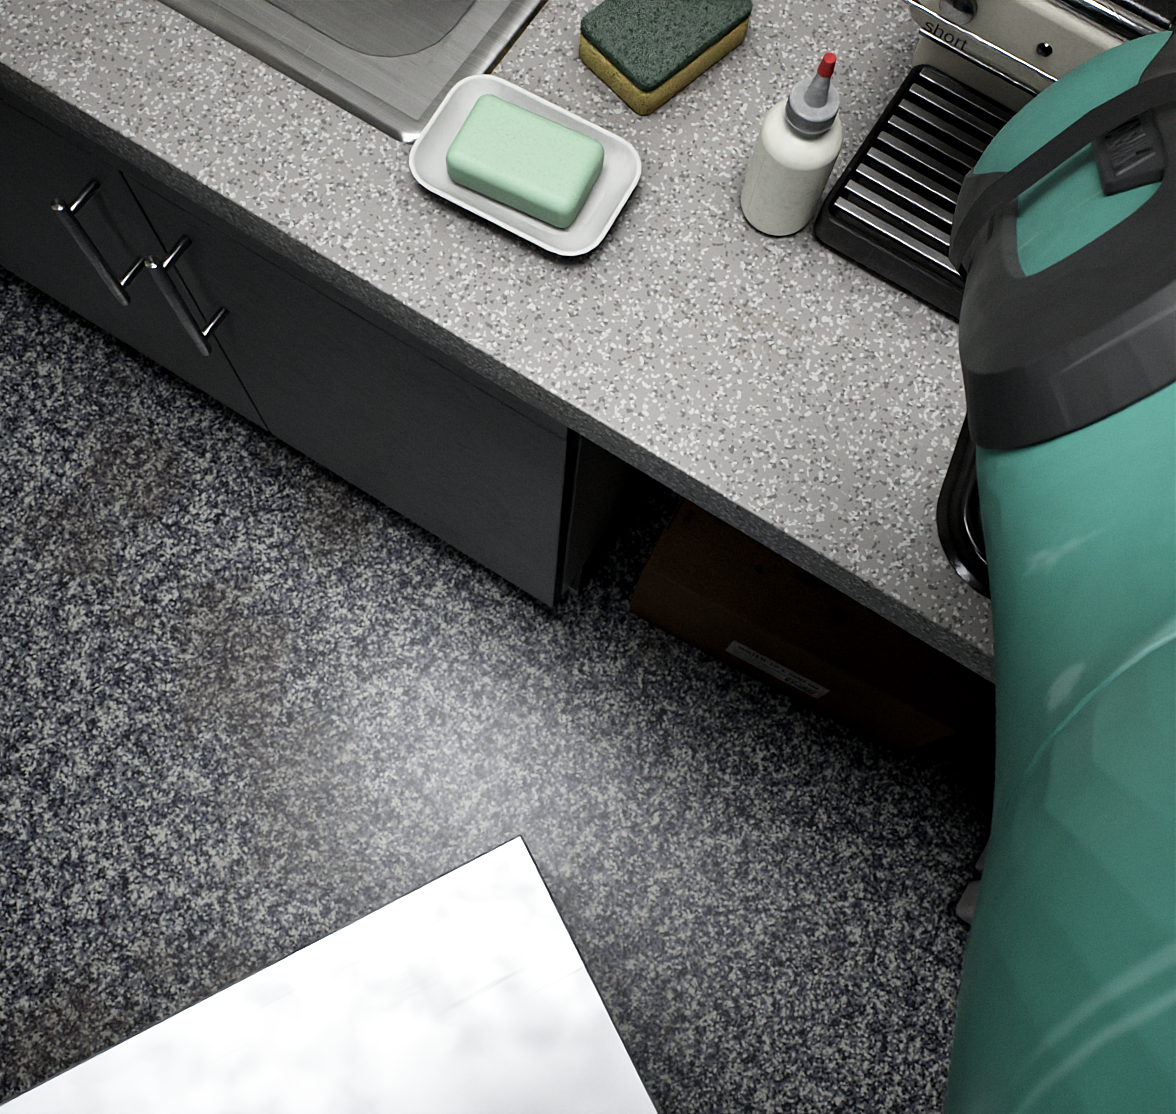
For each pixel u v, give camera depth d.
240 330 1.162
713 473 0.714
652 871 1.538
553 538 1.178
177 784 1.538
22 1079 1.441
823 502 0.713
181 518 1.628
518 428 0.949
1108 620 0.150
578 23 0.790
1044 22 0.559
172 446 1.653
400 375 1.001
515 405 0.906
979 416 0.199
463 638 1.604
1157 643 0.134
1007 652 0.178
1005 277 0.216
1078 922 0.102
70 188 1.069
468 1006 0.684
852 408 0.729
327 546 1.627
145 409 1.665
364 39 0.976
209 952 1.488
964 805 1.578
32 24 0.770
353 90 0.765
